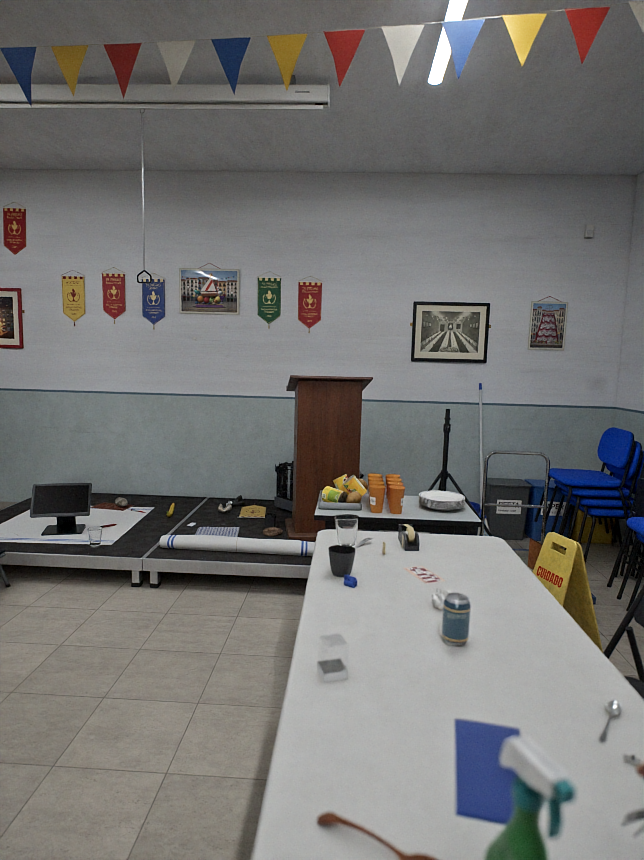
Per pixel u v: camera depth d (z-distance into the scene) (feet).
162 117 12.018
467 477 15.970
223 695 7.775
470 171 14.813
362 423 15.938
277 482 15.364
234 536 12.690
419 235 15.217
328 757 3.157
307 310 15.602
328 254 15.407
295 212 15.315
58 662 8.499
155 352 16.002
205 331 15.852
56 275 15.879
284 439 16.116
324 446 12.519
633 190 14.786
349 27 8.626
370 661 4.191
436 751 3.230
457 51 7.254
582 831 2.697
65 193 15.581
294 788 2.920
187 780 6.185
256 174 15.245
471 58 9.398
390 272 15.379
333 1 8.017
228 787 6.100
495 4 7.986
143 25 8.719
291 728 3.399
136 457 16.418
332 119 11.889
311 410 12.378
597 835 2.677
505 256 15.166
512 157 13.751
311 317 15.624
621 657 9.104
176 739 6.848
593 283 15.131
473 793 2.908
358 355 15.707
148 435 16.316
